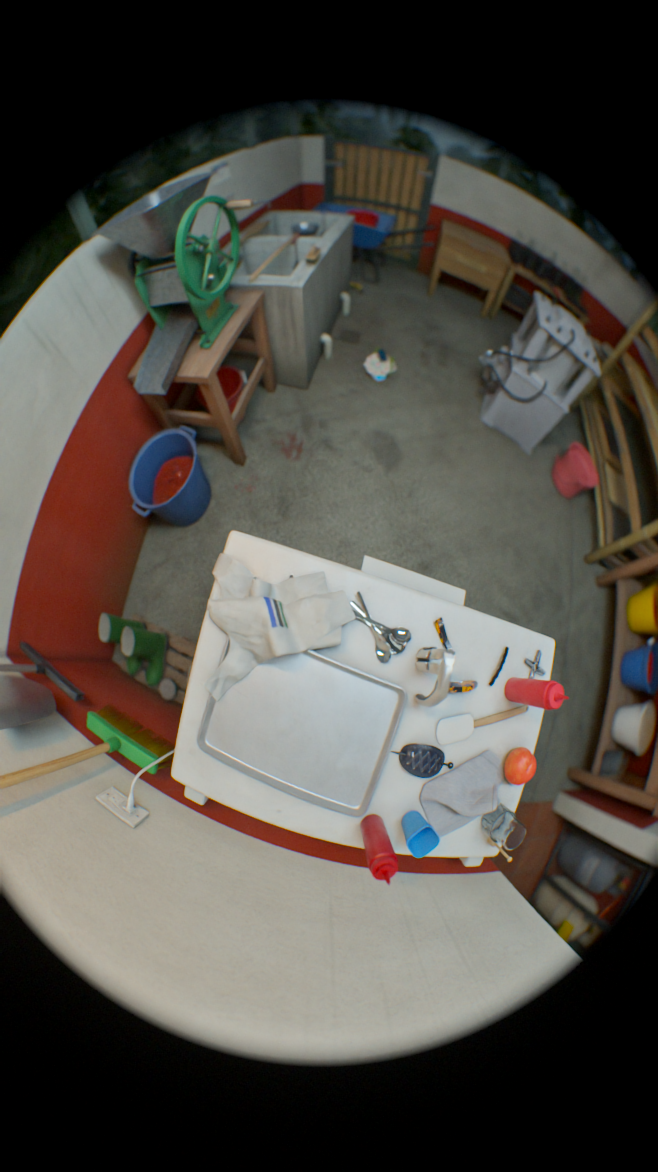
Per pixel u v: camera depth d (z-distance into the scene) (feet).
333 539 5.126
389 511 5.213
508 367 4.375
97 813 1.318
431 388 5.746
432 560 5.059
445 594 2.166
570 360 3.137
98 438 3.249
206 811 2.061
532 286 5.198
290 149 3.069
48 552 2.833
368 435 5.492
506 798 1.820
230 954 0.795
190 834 1.679
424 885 1.706
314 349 5.208
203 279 2.355
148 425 4.289
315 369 5.773
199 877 1.292
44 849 0.722
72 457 2.865
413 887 1.679
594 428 4.976
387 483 5.309
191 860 1.414
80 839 1.003
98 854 0.998
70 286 1.577
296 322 4.108
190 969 0.605
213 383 3.441
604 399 4.996
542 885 3.645
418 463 5.389
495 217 3.759
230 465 5.397
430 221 4.863
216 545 5.123
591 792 3.836
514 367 4.032
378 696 1.997
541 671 1.968
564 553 5.088
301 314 3.928
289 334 4.390
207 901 1.119
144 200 1.463
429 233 5.278
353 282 6.556
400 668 2.033
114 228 1.266
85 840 1.025
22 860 0.530
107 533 4.050
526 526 5.183
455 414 5.625
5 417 1.571
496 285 5.150
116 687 3.681
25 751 1.277
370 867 1.330
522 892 3.713
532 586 4.968
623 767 3.432
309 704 1.991
